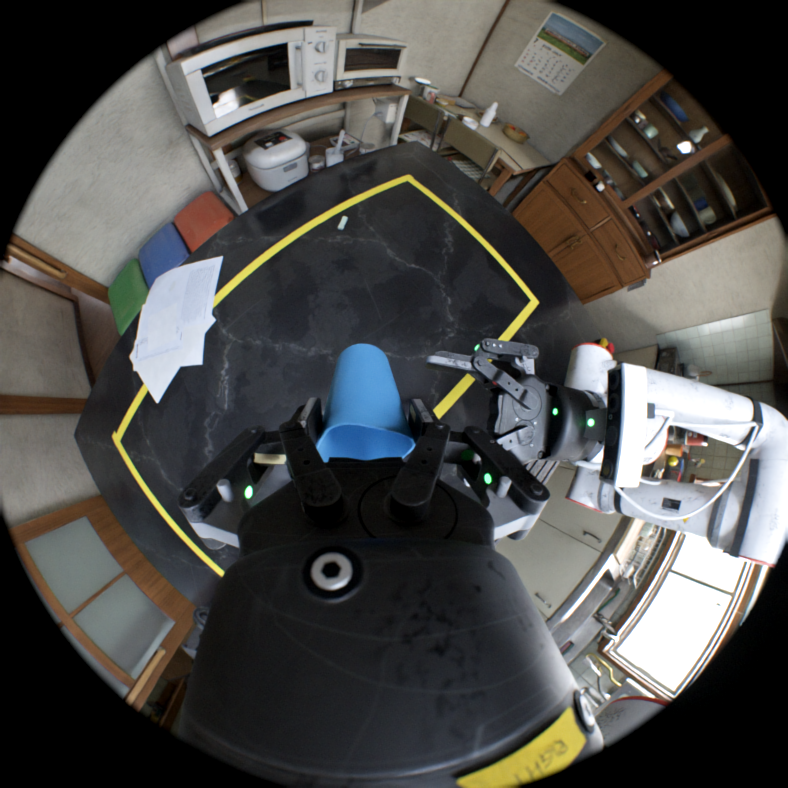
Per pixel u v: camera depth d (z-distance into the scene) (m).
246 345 0.463
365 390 0.149
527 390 0.171
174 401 0.408
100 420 0.321
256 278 0.474
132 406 0.367
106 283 0.453
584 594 0.559
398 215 0.568
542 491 0.066
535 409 0.176
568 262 1.165
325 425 0.130
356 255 0.533
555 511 1.106
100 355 0.820
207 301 0.440
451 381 0.563
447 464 0.547
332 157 0.677
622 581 0.638
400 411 0.153
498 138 0.811
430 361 0.182
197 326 0.432
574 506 1.019
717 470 0.474
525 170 0.820
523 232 0.676
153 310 0.395
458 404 0.563
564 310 0.685
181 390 0.415
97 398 0.321
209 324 0.441
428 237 0.581
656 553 0.567
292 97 0.303
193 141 0.330
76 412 0.530
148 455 0.373
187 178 0.477
